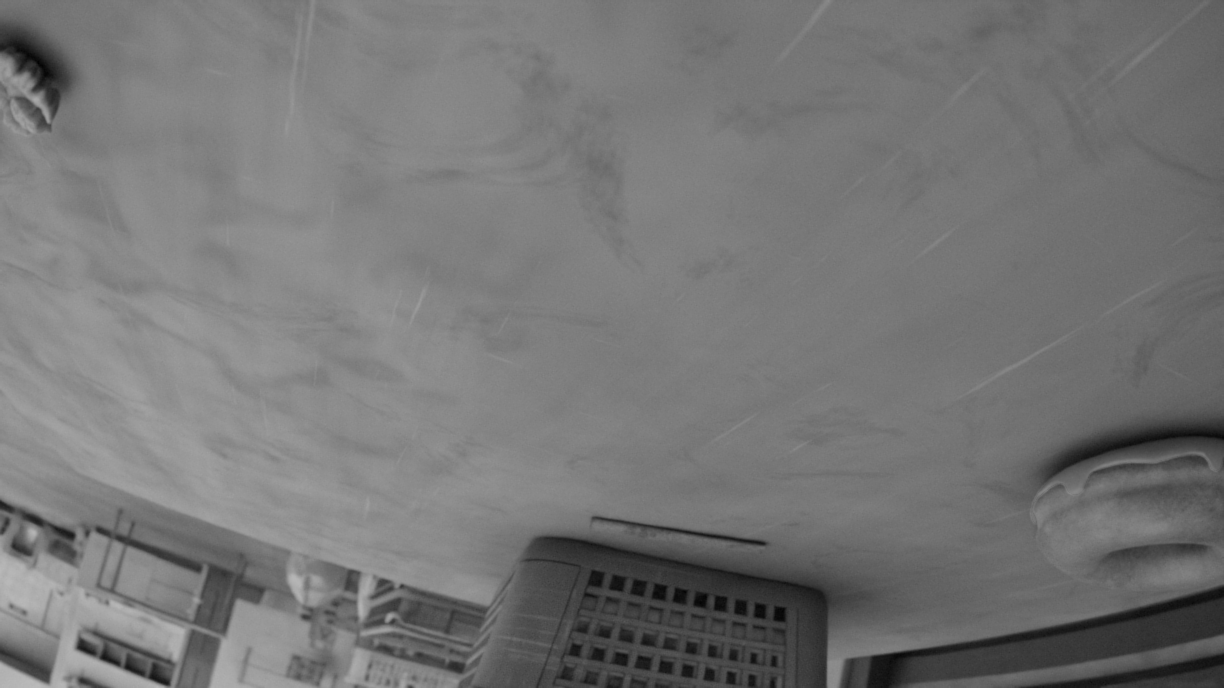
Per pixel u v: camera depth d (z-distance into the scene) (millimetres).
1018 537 341
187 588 8664
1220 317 172
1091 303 181
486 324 249
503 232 204
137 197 218
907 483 303
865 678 1112
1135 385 209
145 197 217
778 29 133
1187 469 215
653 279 211
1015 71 128
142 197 217
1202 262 157
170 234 234
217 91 170
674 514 385
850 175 162
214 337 301
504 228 202
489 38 146
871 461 289
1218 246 151
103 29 153
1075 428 239
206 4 145
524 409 303
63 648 8237
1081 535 237
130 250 249
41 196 227
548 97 159
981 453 268
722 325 224
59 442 588
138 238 241
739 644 446
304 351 295
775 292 205
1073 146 139
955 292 190
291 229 220
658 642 438
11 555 10580
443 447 360
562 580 447
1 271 290
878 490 314
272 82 166
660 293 216
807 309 209
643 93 153
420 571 675
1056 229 161
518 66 152
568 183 182
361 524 550
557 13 138
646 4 133
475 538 512
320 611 8255
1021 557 367
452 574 653
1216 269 157
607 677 425
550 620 433
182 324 297
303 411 357
